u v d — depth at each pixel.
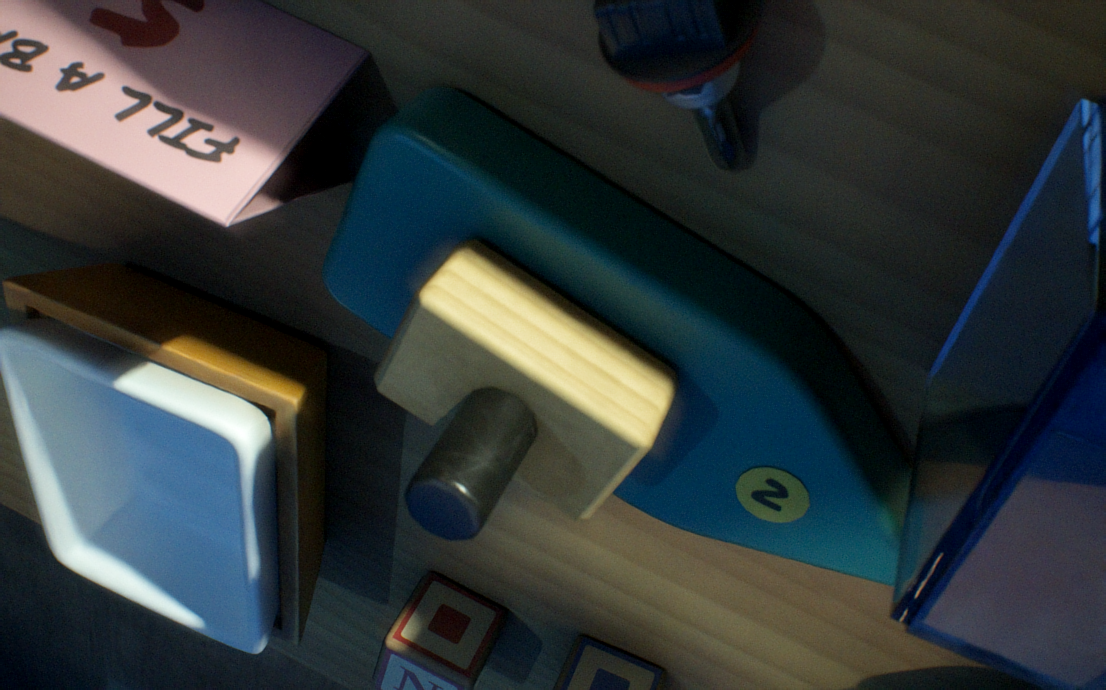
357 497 0.355
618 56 0.190
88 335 0.293
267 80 0.237
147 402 0.278
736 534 0.257
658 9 0.178
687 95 0.192
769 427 0.233
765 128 0.221
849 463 0.232
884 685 0.312
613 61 0.191
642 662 0.347
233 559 0.356
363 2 0.239
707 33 0.181
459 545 0.349
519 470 0.230
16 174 0.320
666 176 0.237
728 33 0.183
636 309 0.227
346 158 0.268
